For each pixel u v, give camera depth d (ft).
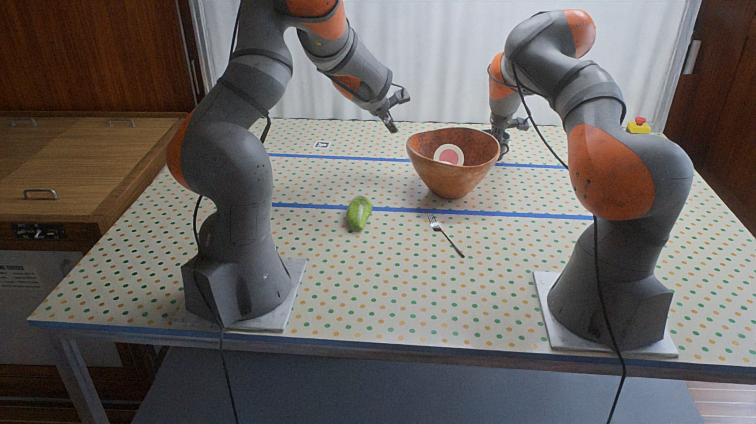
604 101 3.720
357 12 6.973
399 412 5.971
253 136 3.811
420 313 4.311
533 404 6.041
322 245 5.119
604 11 6.662
